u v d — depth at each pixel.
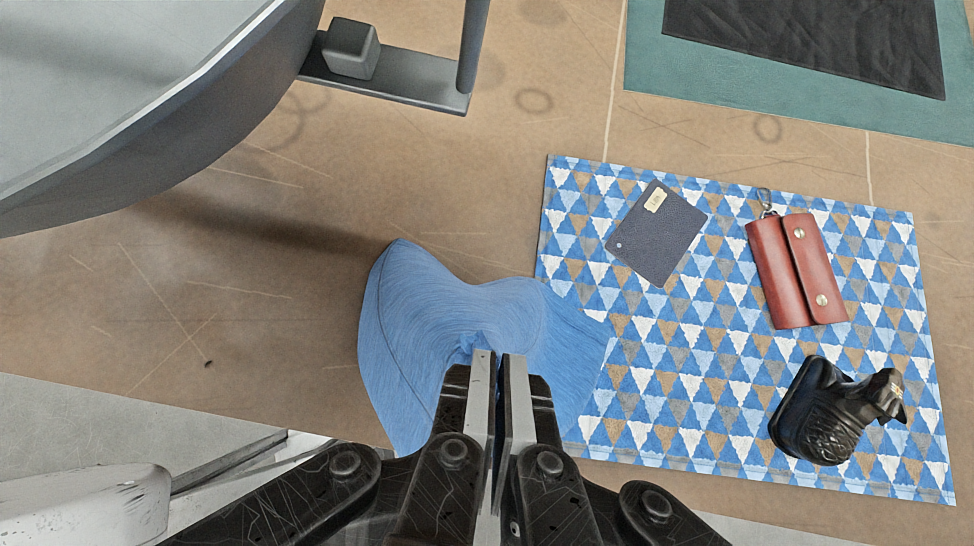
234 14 0.140
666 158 0.411
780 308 0.359
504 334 0.158
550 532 0.059
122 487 0.234
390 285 0.225
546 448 0.075
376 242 0.364
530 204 0.386
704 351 0.359
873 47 0.469
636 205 0.388
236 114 0.101
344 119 0.393
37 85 0.128
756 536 1.118
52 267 0.336
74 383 0.316
